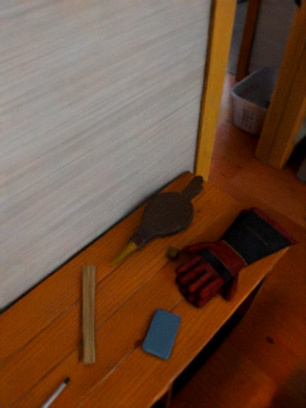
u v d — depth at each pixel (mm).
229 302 859
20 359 781
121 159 892
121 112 790
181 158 1136
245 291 878
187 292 880
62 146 715
